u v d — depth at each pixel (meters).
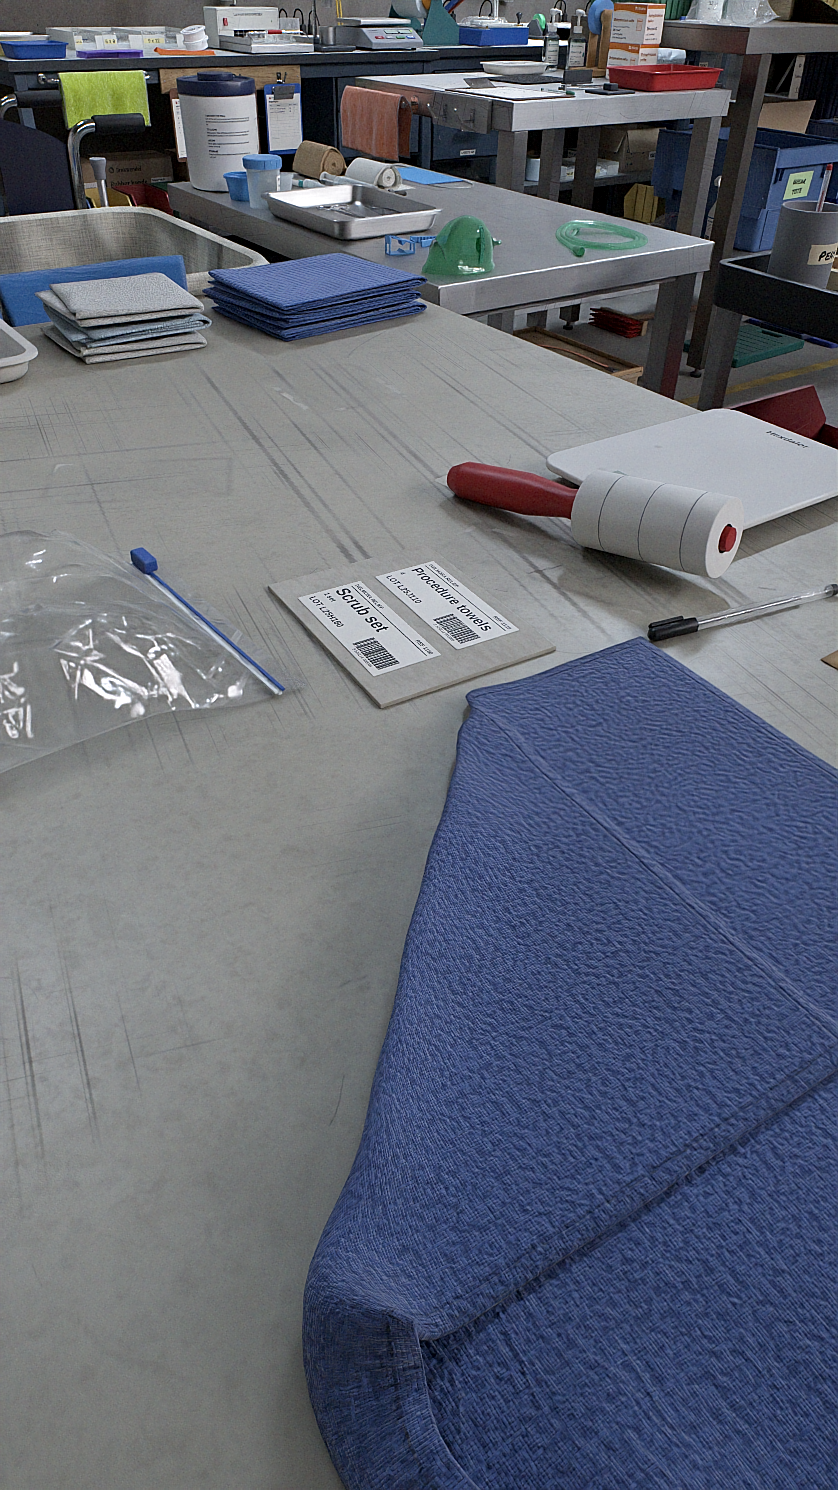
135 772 0.483
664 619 0.606
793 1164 0.328
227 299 1.077
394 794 0.473
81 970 0.387
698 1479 0.253
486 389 0.932
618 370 3.489
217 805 0.465
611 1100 0.342
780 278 1.275
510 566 0.656
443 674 0.549
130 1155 0.328
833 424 3.267
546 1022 0.368
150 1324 0.287
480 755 0.480
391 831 0.453
